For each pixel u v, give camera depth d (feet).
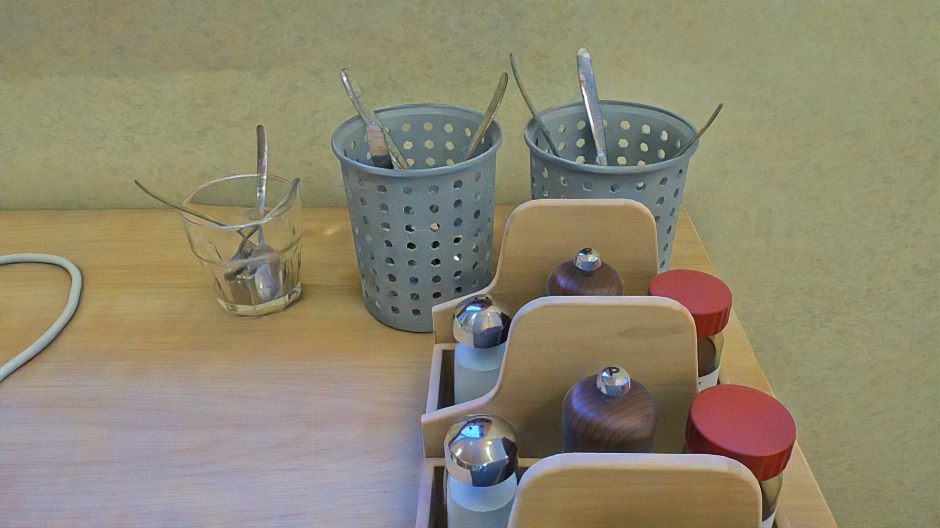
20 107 2.159
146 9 2.002
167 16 2.011
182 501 1.364
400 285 1.683
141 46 2.056
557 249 1.413
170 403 1.581
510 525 0.903
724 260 2.401
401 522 1.312
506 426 1.094
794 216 2.311
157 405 1.577
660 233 1.629
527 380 1.182
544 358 1.156
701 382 1.337
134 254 2.094
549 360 1.158
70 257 2.088
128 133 2.196
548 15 1.992
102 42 2.053
